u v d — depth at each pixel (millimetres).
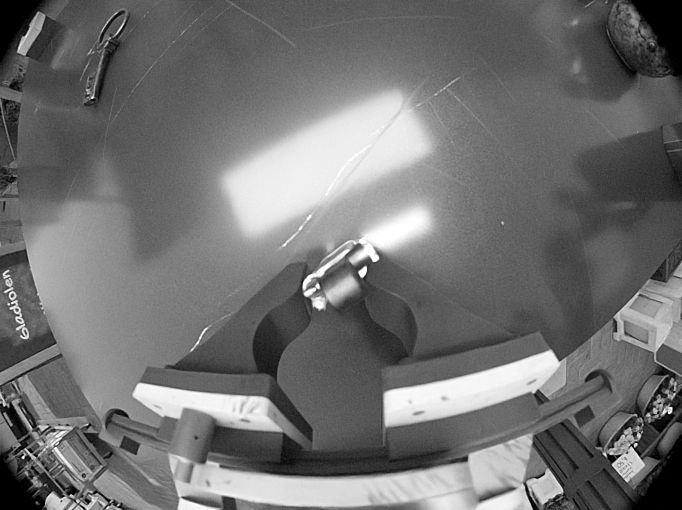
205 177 148
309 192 144
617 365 877
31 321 494
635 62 75
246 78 136
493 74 122
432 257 144
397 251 145
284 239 150
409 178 139
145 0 126
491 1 108
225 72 136
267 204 147
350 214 144
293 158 142
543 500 812
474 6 112
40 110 154
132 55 137
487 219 138
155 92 142
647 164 109
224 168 146
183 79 139
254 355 69
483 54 120
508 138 128
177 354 171
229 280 157
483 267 142
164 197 153
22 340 428
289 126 140
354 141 138
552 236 134
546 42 109
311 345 158
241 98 139
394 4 119
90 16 128
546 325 143
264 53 133
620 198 121
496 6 109
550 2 97
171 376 51
